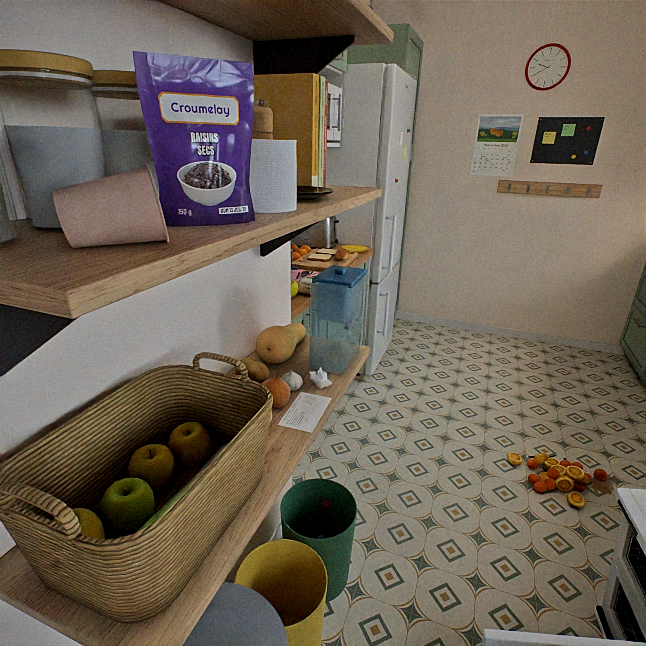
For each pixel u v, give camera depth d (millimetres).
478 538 1706
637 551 1271
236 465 624
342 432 2313
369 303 2642
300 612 1391
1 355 531
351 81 2215
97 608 527
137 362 802
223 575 599
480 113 3058
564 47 2724
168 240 437
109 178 404
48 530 463
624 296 3135
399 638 1352
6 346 520
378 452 2169
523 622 1406
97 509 679
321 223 2344
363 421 2410
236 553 627
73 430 639
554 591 1507
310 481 1539
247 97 523
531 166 3059
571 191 3006
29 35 533
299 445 846
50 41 558
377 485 1958
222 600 926
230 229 524
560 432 2357
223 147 519
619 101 2751
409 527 1746
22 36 526
